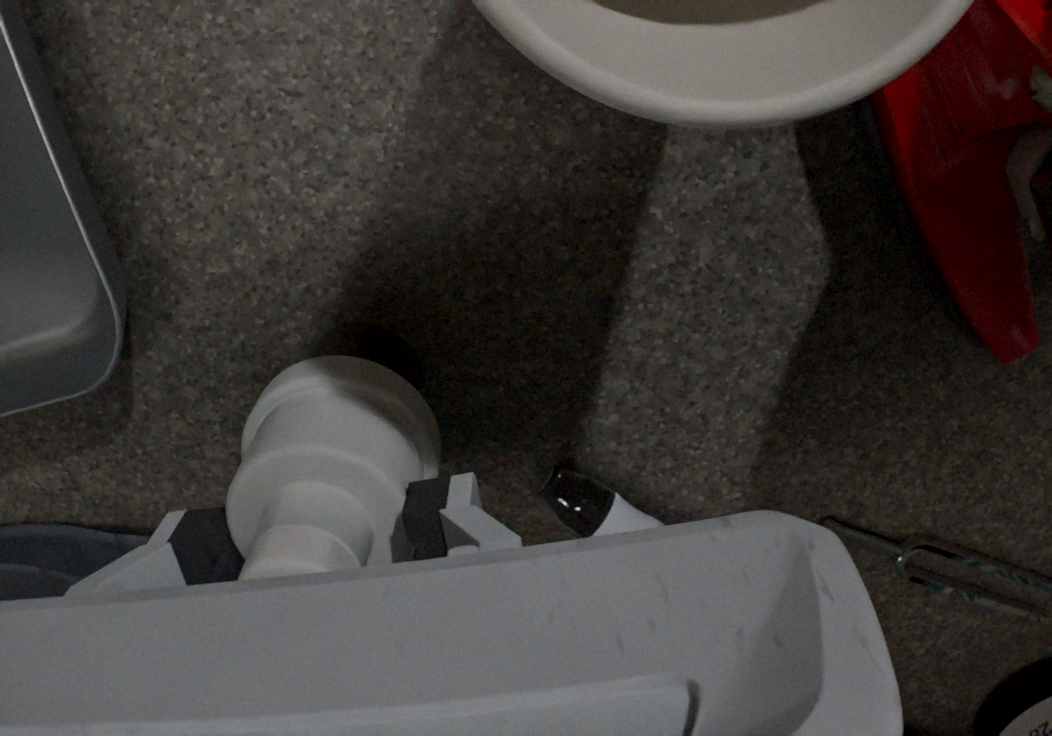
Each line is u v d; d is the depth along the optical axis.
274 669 0.128
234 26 0.223
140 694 0.126
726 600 0.126
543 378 0.268
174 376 0.269
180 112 0.233
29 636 0.143
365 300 0.258
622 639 0.123
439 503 0.186
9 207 0.241
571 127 0.235
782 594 0.123
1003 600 0.305
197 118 0.234
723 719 0.104
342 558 0.180
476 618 0.132
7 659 0.137
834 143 0.235
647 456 0.280
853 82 0.110
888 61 0.109
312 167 0.240
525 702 0.116
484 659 0.123
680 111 0.113
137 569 0.180
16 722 0.122
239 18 0.222
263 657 0.131
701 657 0.116
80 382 0.247
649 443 0.278
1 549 0.299
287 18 0.222
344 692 0.121
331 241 0.250
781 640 0.113
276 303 0.258
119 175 0.241
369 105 0.232
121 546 0.292
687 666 0.115
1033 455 0.280
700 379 0.268
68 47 0.224
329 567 0.174
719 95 0.115
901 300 0.256
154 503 0.291
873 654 0.103
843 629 0.109
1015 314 0.230
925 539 0.291
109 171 0.240
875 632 0.108
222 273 0.254
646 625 0.124
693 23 0.150
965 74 0.193
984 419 0.274
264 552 0.174
